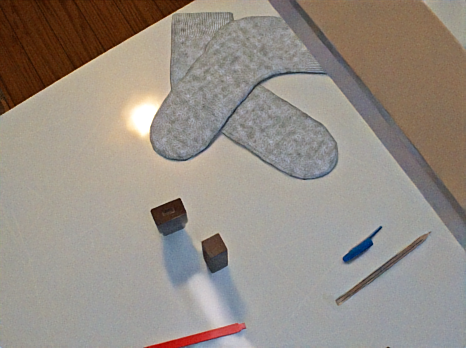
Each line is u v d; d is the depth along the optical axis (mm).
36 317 872
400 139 217
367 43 226
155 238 903
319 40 229
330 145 934
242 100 950
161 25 1000
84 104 962
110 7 1996
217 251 815
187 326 868
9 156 939
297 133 939
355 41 226
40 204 918
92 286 884
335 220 910
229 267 891
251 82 955
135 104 962
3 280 886
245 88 952
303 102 961
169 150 932
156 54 985
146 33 996
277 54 976
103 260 895
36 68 1937
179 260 894
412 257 894
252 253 897
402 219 909
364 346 859
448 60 224
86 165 935
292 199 919
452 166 213
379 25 228
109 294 881
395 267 890
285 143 935
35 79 1927
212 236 821
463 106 219
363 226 907
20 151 941
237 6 1009
